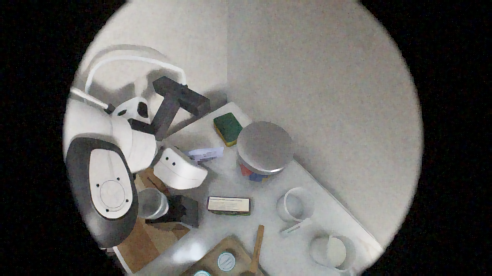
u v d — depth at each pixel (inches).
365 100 9.09
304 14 8.99
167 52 12.83
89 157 4.87
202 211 14.18
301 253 12.88
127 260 11.09
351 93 9.58
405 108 7.37
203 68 16.73
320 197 15.71
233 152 17.65
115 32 9.00
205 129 18.99
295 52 11.09
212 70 17.78
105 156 5.59
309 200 13.42
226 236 13.25
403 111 7.54
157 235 12.56
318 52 9.79
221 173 16.26
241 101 20.70
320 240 12.10
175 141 17.78
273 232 13.71
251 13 11.90
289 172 16.93
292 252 12.90
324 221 14.46
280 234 13.49
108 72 10.54
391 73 7.13
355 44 7.83
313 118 13.18
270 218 14.34
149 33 10.75
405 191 9.42
